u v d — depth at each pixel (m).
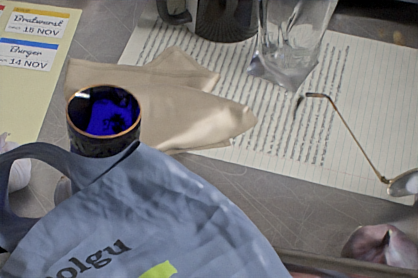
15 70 0.806
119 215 0.588
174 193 0.576
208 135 0.743
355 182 0.725
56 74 0.803
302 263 0.593
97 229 0.592
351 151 0.748
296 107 0.782
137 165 0.564
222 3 0.795
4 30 0.841
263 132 0.761
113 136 0.549
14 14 0.857
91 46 0.831
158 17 0.860
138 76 0.801
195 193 0.578
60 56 0.819
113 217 0.589
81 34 0.843
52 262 0.581
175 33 0.845
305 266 0.592
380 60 0.826
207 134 0.742
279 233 0.690
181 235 0.584
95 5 0.872
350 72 0.814
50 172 0.727
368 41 0.844
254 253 0.560
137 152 0.558
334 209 0.707
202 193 0.579
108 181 0.571
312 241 0.685
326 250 0.680
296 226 0.695
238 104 0.748
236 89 0.795
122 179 0.570
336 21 0.864
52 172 0.727
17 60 0.813
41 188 0.715
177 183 0.573
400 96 0.794
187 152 0.745
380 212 0.706
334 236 0.689
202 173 0.729
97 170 0.572
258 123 0.768
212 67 0.814
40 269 0.580
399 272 0.589
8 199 0.707
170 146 0.731
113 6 0.872
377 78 0.809
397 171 0.734
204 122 0.742
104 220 0.591
